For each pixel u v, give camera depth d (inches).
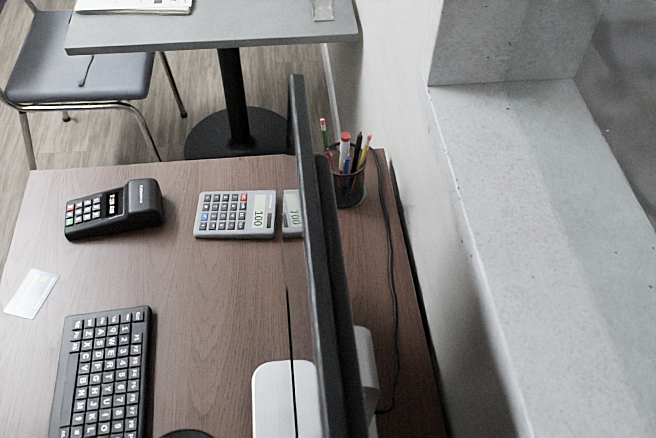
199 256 40.25
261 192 42.84
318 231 20.67
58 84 64.64
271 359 35.82
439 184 33.24
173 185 44.03
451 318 32.74
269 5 58.27
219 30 55.67
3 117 89.06
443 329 34.65
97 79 65.25
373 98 53.53
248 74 96.07
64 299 38.07
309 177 22.17
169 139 86.87
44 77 65.30
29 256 40.01
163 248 40.59
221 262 39.98
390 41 44.04
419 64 35.82
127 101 91.67
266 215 41.54
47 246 40.53
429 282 37.26
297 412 26.36
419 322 37.51
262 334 36.82
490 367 26.81
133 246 40.65
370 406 26.38
